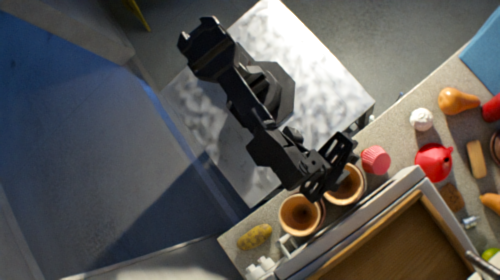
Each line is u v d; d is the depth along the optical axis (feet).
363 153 3.158
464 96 2.870
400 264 2.222
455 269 2.123
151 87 7.101
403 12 6.056
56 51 7.843
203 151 6.723
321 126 3.752
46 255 7.454
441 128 3.048
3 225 7.316
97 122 7.348
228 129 3.986
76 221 7.294
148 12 7.288
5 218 7.493
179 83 4.174
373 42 6.151
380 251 2.262
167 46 7.097
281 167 2.217
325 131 3.738
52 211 7.482
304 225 3.083
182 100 4.146
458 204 2.912
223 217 6.530
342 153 2.414
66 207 7.387
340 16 6.328
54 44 7.885
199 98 4.098
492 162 2.899
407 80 5.960
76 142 7.446
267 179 3.839
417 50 5.951
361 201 3.076
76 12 5.749
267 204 3.369
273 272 2.478
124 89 7.251
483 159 2.828
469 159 2.905
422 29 5.952
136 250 6.891
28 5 4.536
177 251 3.782
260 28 3.999
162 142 6.937
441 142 3.038
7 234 7.267
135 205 6.970
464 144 2.983
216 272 4.182
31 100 7.915
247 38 4.025
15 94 8.095
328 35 6.353
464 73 3.026
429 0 5.950
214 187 6.610
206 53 2.505
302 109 3.813
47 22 5.076
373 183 3.158
